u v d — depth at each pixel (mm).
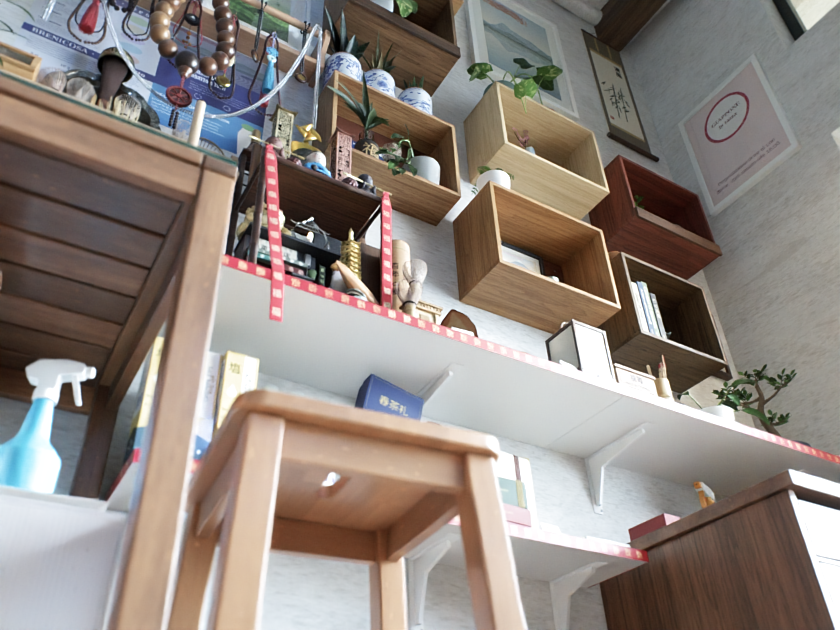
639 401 1749
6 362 1268
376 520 1083
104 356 1265
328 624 1382
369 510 1052
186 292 823
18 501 943
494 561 836
